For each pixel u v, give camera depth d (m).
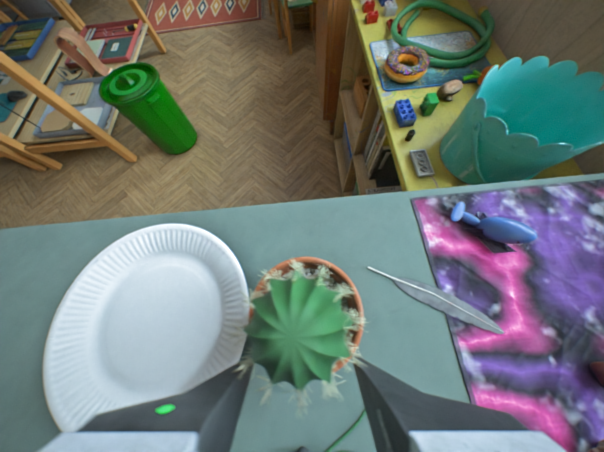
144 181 1.226
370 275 0.224
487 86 0.339
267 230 0.250
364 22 0.570
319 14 0.884
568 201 0.238
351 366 0.195
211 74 1.540
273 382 0.069
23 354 0.217
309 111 1.343
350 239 0.239
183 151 1.265
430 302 0.209
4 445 0.190
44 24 1.535
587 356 0.185
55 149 1.152
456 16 0.538
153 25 1.821
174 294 0.229
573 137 0.313
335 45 0.774
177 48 1.685
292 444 0.178
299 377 0.064
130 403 0.193
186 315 0.220
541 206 0.238
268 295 0.080
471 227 0.232
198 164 1.246
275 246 0.242
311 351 0.062
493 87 0.345
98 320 0.224
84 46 1.154
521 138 0.265
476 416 0.059
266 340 0.064
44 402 0.201
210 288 0.229
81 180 1.259
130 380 0.202
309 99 1.382
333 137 1.254
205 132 1.335
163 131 1.102
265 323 0.067
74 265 0.250
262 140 1.281
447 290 0.212
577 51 0.373
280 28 1.581
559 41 0.397
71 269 0.248
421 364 0.192
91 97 1.217
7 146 1.092
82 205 1.193
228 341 0.200
